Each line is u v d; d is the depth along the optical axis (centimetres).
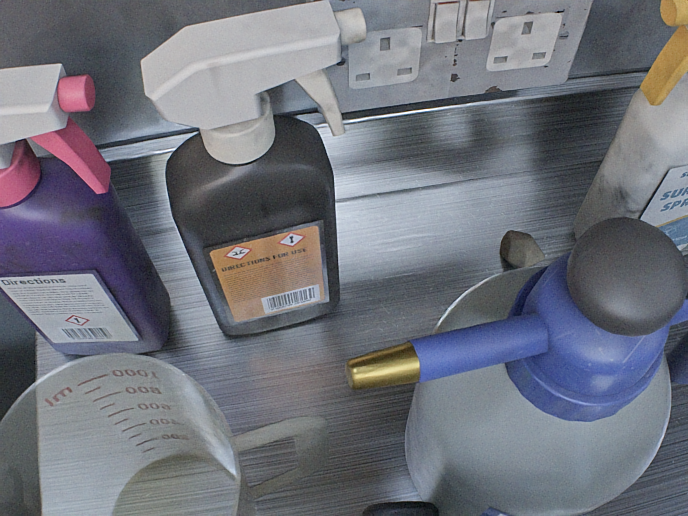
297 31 28.4
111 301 39.8
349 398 46.5
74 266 36.1
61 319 41.8
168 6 36.2
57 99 27.6
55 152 30.3
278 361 47.7
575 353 24.8
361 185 52.1
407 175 52.0
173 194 35.0
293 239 38.6
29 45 36.2
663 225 45.0
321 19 28.7
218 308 44.0
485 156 51.6
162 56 28.6
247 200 34.7
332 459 44.7
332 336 48.5
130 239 39.7
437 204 53.2
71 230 34.0
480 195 53.5
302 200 35.8
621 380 25.3
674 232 46.5
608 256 22.7
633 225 23.4
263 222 36.4
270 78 29.3
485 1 33.4
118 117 42.9
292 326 48.9
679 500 42.9
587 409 26.9
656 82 34.9
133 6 35.6
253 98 30.0
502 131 49.2
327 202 37.0
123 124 43.5
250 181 34.0
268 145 33.2
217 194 34.1
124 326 43.0
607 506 43.0
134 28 37.0
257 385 47.0
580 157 53.8
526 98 46.5
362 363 24.2
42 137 29.3
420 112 45.9
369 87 38.1
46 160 34.5
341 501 43.5
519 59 37.9
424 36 35.4
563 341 25.0
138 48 38.3
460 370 25.0
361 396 46.6
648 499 43.1
